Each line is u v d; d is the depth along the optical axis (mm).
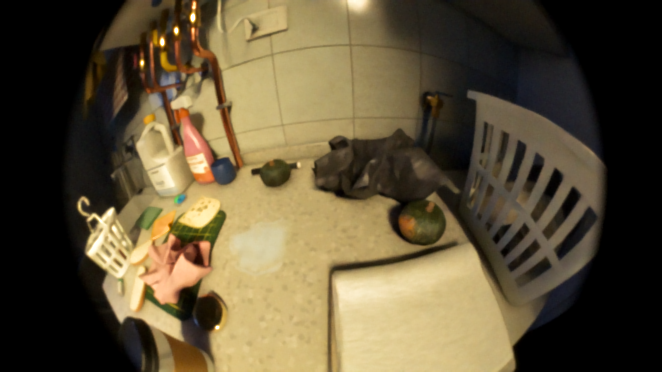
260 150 435
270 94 364
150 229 214
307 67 331
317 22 262
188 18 111
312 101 383
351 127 427
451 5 179
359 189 245
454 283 121
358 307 124
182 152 347
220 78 295
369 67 334
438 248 185
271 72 330
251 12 220
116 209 408
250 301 142
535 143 78
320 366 82
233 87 338
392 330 99
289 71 334
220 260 187
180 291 114
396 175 238
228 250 205
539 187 78
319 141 447
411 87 359
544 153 65
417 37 273
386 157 245
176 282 111
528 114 73
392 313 114
